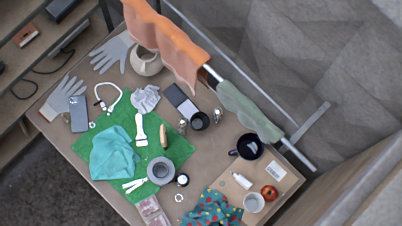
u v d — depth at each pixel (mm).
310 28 1550
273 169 2419
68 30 2396
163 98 2491
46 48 2373
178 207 2386
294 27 1678
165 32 1702
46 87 2708
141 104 2468
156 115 2470
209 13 2103
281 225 2093
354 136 1933
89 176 2414
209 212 2303
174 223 2371
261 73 2120
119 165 2399
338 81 1695
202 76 1927
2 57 2364
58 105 2478
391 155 1181
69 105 2463
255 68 2147
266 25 1781
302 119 2235
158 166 2396
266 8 1719
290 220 1982
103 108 2470
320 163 2414
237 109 1730
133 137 2448
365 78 1516
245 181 2343
